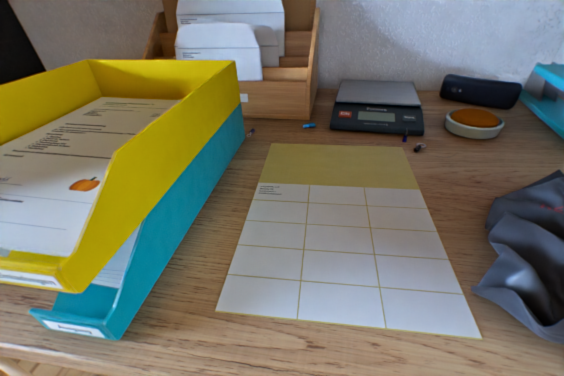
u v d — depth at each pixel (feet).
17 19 2.458
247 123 1.784
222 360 0.682
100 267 0.649
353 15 2.010
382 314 0.756
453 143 1.483
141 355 0.698
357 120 1.631
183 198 0.994
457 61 2.062
